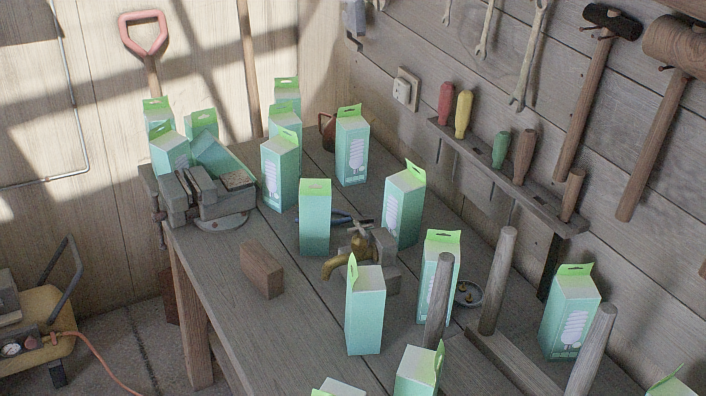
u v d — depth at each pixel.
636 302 1.118
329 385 0.951
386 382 1.160
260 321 1.261
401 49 1.569
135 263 2.305
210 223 1.467
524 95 1.174
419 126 1.583
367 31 1.689
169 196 1.373
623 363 1.209
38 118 1.870
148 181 1.613
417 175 1.391
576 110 1.080
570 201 1.136
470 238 1.496
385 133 1.780
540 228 1.288
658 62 0.965
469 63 1.355
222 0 1.950
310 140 1.805
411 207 1.387
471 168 1.439
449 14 1.311
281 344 1.218
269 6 2.034
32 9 1.711
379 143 1.810
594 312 1.146
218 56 2.040
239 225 1.479
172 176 1.430
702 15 0.796
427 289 1.223
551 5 1.120
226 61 2.062
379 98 1.720
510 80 1.258
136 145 2.065
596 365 0.983
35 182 1.957
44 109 1.865
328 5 1.888
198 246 1.428
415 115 1.586
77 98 1.894
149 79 1.907
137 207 2.187
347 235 1.483
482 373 1.158
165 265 2.375
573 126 1.091
